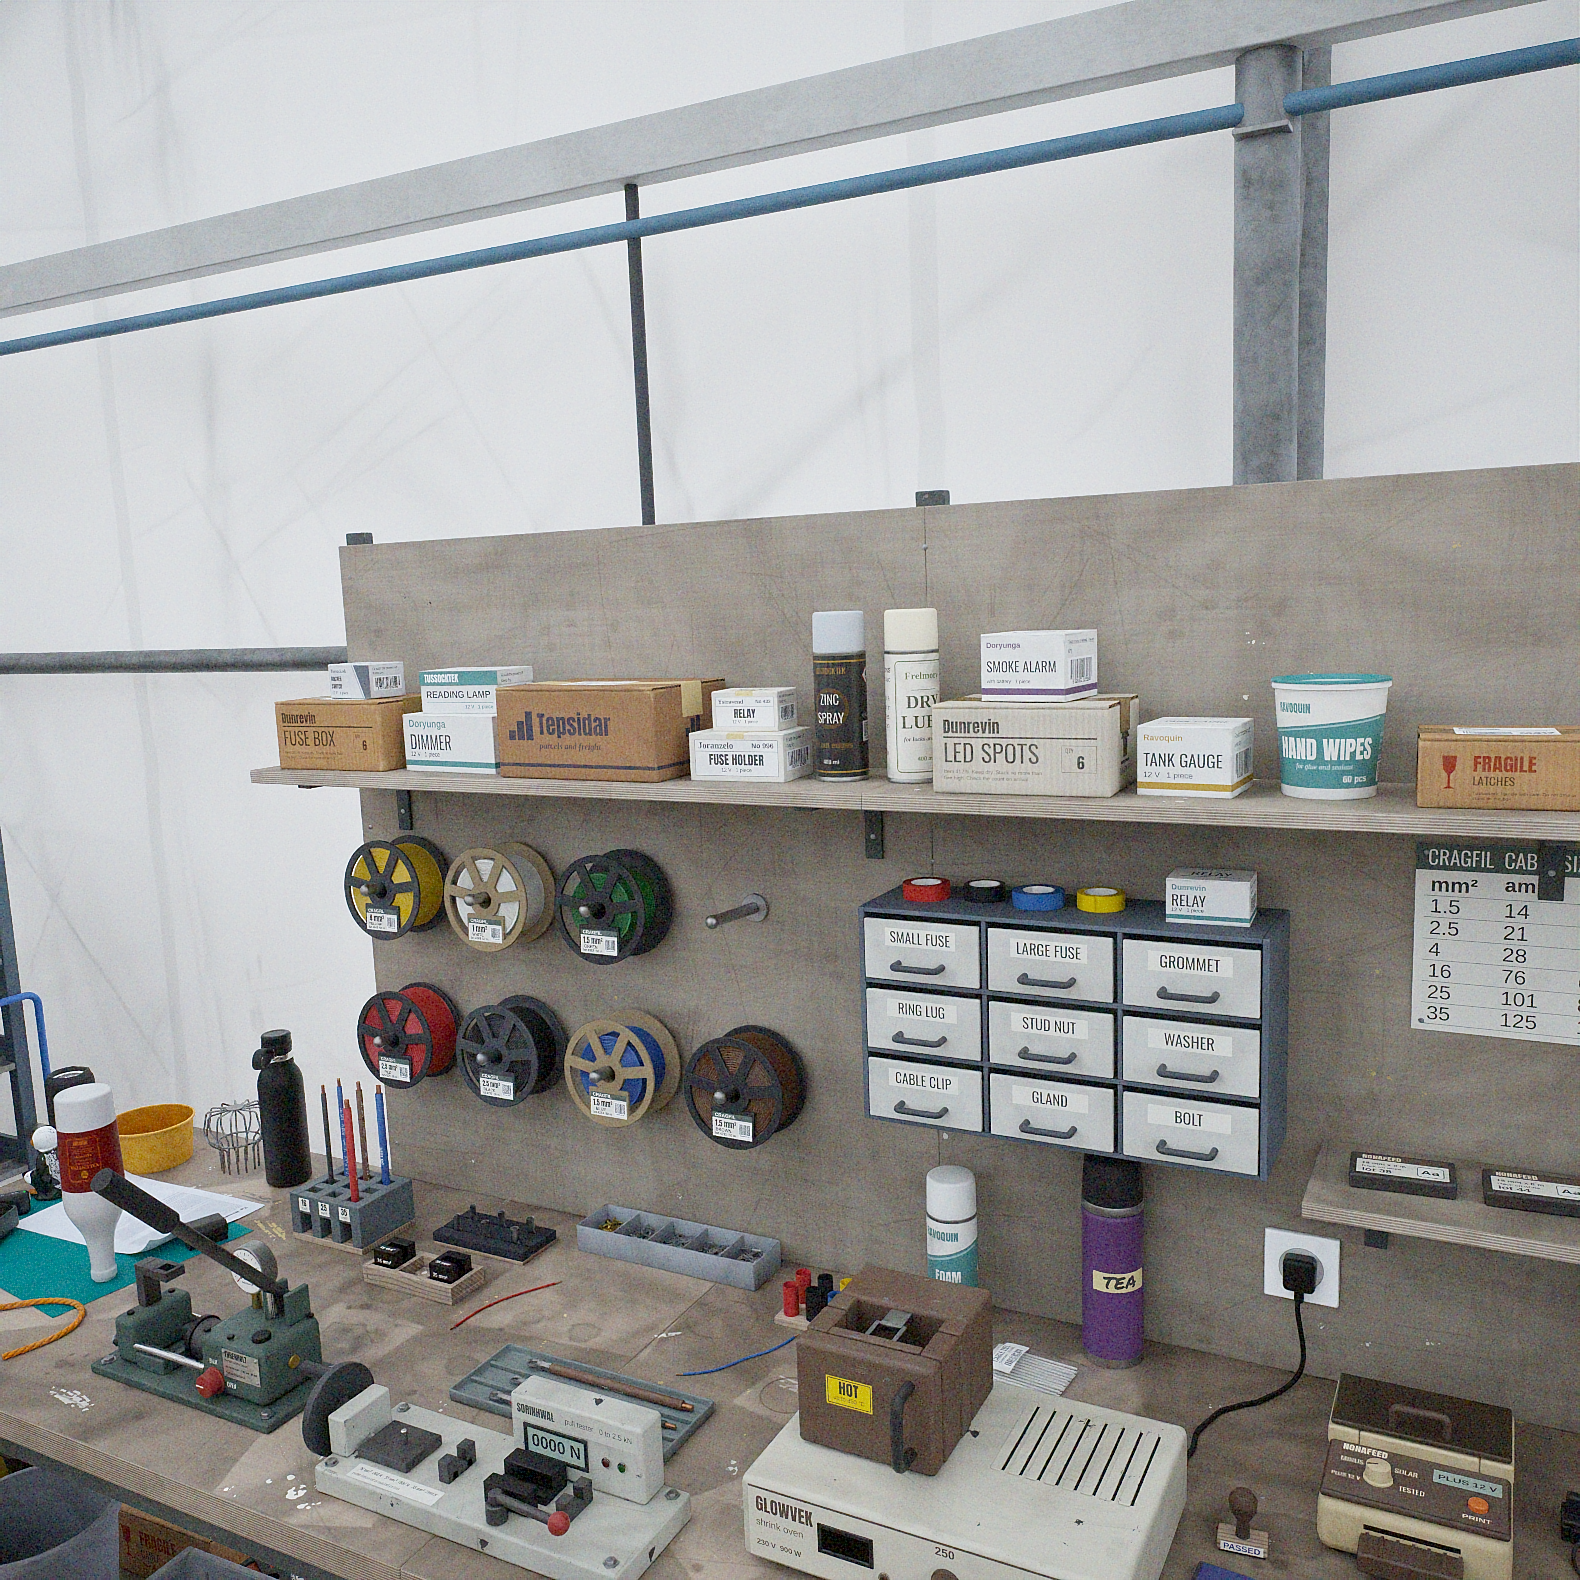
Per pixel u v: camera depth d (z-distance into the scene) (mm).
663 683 1755
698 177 2180
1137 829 1620
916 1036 1630
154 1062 3159
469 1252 2007
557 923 1935
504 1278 1928
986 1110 1608
